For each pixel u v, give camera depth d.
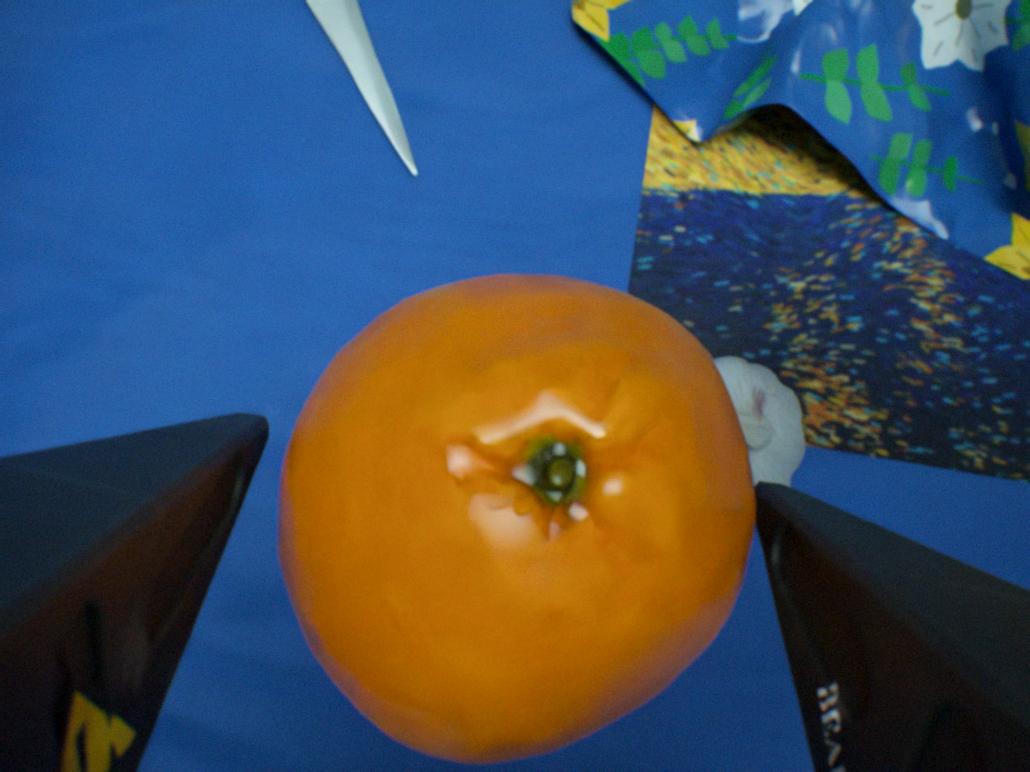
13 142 0.276
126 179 0.276
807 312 0.283
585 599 0.074
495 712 0.076
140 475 0.070
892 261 0.288
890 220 0.291
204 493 0.076
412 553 0.074
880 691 0.067
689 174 0.289
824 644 0.079
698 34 0.289
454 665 0.074
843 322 0.283
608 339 0.082
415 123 0.286
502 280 0.094
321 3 0.285
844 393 0.279
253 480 0.262
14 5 0.284
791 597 0.088
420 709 0.078
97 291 0.269
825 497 0.273
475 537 0.072
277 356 0.269
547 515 0.073
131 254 0.272
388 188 0.282
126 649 0.062
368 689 0.081
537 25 0.296
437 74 0.290
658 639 0.078
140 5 0.287
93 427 0.262
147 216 0.274
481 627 0.073
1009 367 0.285
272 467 0.263
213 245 0.274
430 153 0.285
